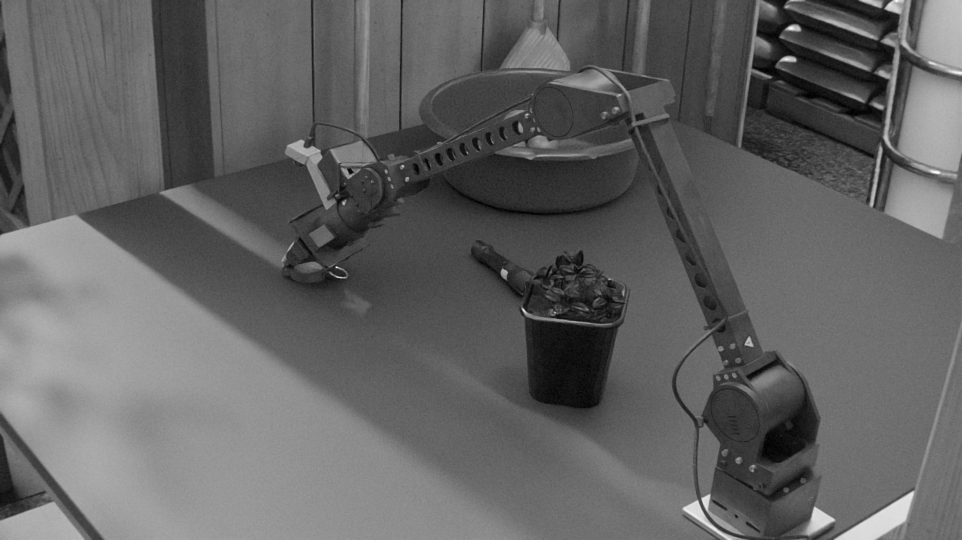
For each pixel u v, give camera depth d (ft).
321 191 6.165
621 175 7.141
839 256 6.835
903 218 8.398
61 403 5.422
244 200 7.163
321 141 8.503
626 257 6.737
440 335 6.015
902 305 6.403
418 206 7.166
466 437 5.336
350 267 6.543
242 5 7.705
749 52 10.580
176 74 8.168
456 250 6.738
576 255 5.467
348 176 5.994
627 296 5.470
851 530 4.893
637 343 6.013
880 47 13.851
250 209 7.069
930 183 8.146
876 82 14.174
